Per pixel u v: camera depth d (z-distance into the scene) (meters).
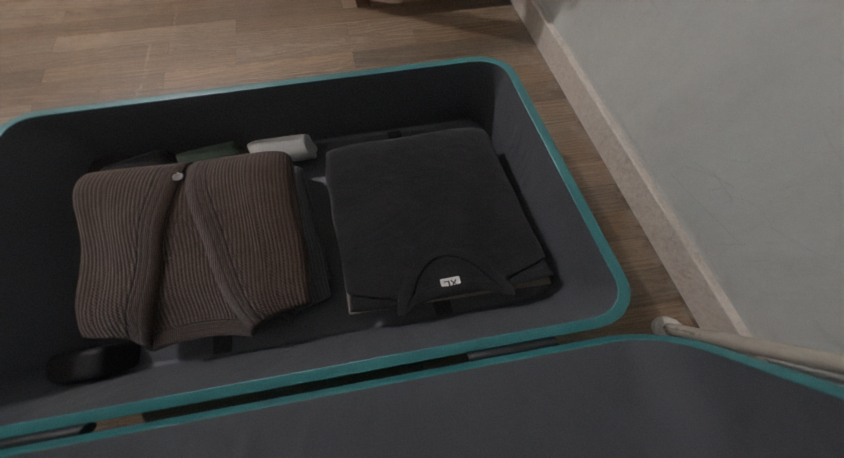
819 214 0.247
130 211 0.300
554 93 0.538
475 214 0.345
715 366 0.177
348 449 0.195
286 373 0.228
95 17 0.623
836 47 0.215
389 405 0.204
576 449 0.196
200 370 0.286
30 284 0.307
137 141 0.395
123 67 0.565
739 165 0.297
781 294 0.290
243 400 0.349
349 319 0.358
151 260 0.295
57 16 0.625
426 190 0.360
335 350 0.276
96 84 0.548
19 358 0.284
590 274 0.287
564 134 0.501
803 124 0.243
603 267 0.265
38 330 0.302
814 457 0.135
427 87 0.388
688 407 0.192
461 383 0.209
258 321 0.295
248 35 0.601
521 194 0.393
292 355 0.285
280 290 0.291
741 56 0.272
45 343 0.304
